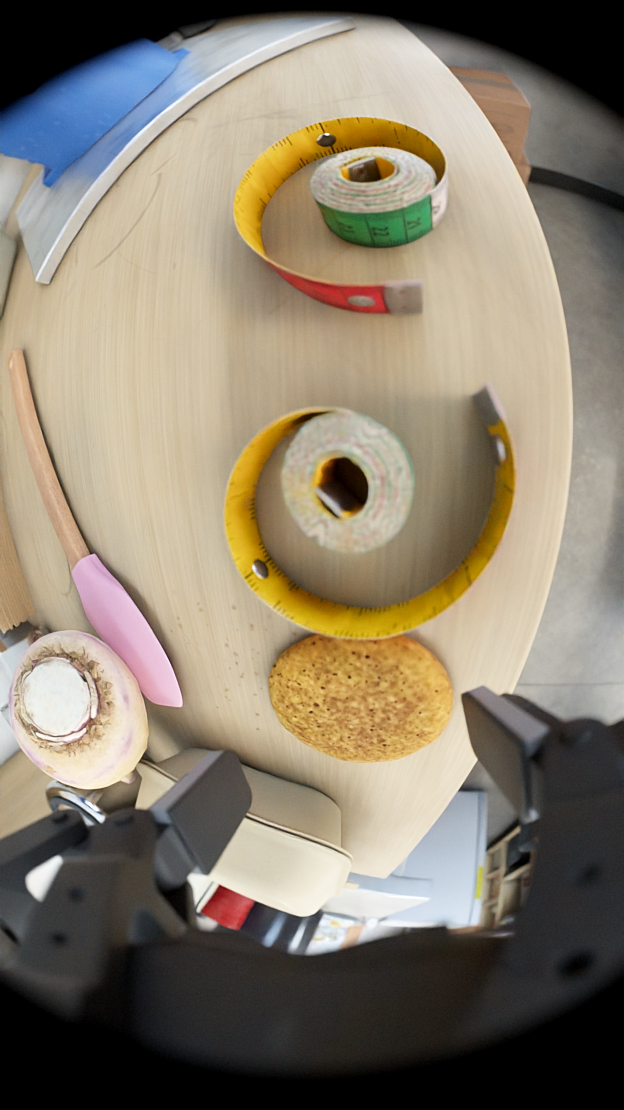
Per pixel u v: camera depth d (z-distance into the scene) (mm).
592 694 856
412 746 102
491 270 51
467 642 90
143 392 103
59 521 138
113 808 165
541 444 64
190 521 114
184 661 148
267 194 56
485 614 85
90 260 88
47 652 109
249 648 125
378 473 64
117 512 130
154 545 127
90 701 105
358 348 73
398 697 95
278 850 103
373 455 63
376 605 98
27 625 272
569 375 54
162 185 62
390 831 151
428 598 85
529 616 80
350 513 74
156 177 60
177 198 65
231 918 321
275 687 116
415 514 84
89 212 73
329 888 127
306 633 112
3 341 143
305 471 70
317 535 76
